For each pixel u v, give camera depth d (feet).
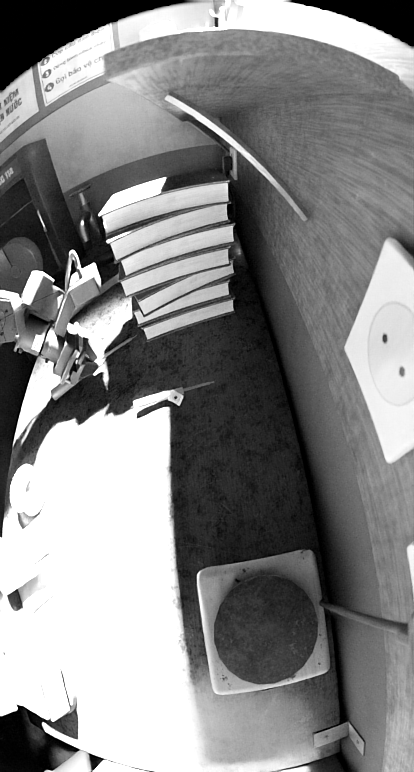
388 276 0.300
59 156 1.366
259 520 1.010
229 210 2.533
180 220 0.874
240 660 0.614
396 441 0.370
